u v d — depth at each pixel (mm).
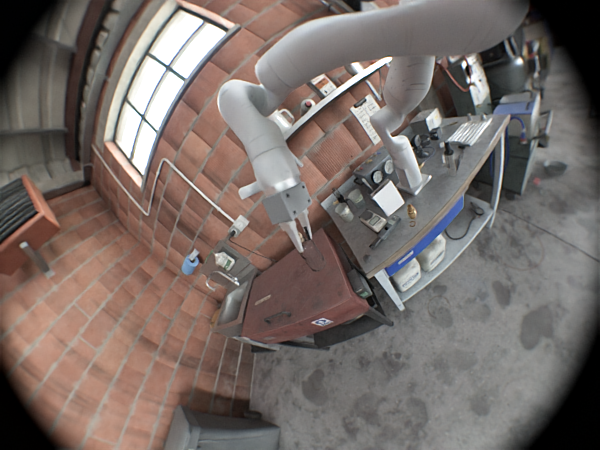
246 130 164
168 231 1003
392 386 354
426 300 598
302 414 471
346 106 602
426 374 274
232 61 429
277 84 117
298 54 77
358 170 671
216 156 737
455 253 474
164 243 1077
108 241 701
